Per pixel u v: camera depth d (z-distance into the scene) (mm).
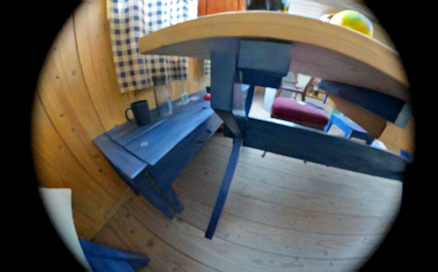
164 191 352
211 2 169
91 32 190
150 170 279
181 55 283
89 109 289
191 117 508
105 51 275
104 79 317
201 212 524
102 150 270
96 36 214
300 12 1323
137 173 225
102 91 324
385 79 70
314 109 675
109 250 151
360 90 234
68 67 169
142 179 281
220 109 189
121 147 295
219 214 445
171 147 318
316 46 89
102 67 291
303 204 542
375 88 149
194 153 528
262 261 317
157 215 474
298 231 412
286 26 89
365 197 466
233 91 165
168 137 361
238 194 631
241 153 961
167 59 507
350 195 520
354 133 564
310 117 625
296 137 482
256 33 106
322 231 380
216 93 174
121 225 375
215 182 701
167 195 371
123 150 284
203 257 335
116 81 372
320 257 273
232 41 141
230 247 379
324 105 3304
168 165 356
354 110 317
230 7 200
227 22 108
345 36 65
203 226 461
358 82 186
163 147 315
